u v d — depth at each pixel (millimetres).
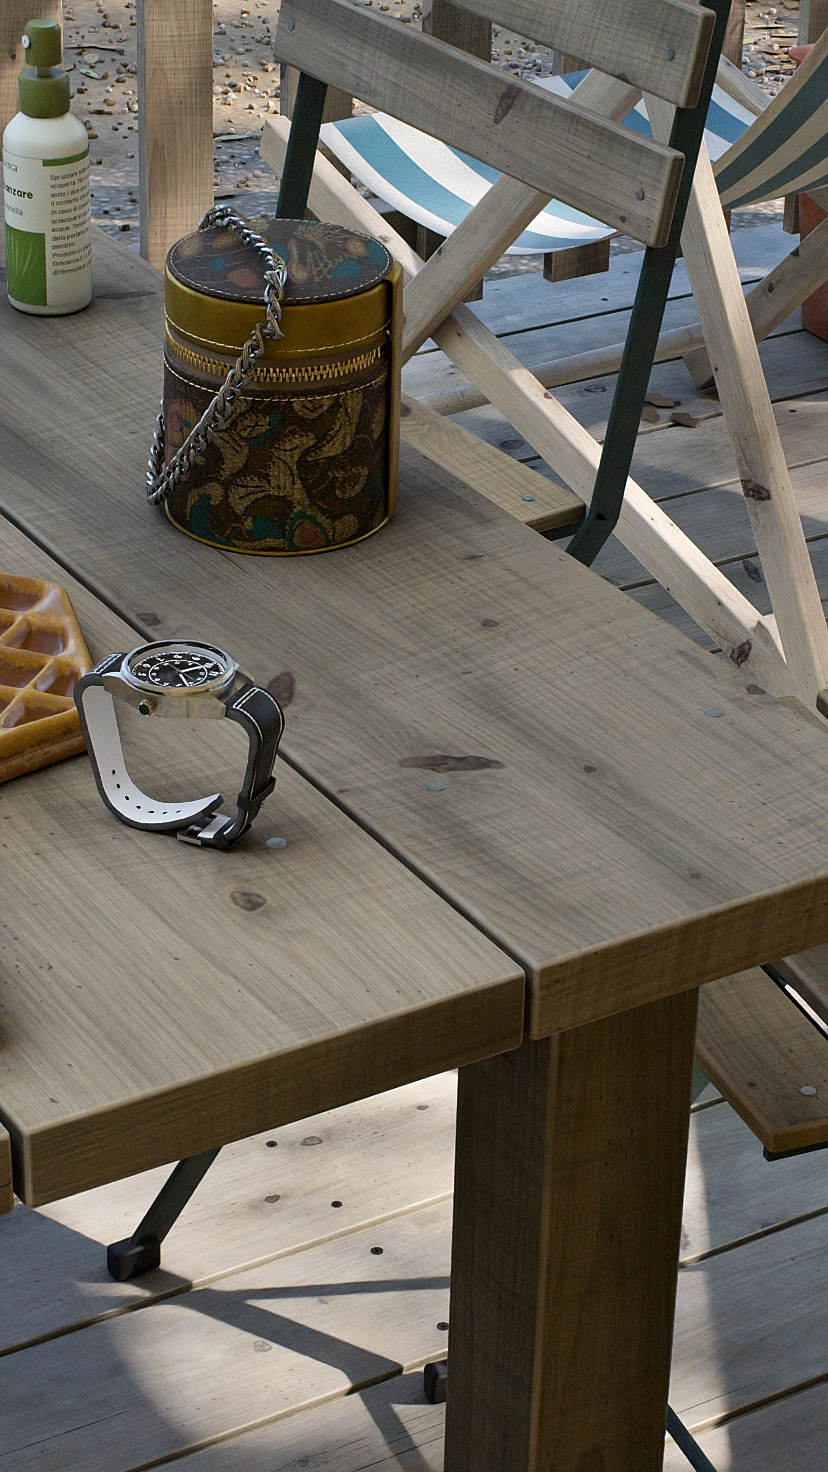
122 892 1183
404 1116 2358
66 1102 1073
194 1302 2175
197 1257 2215
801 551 2537
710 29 2019
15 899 1178
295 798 1243
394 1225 2250
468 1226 1391
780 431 3392
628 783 1258
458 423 3390
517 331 3607
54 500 1459
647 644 1356
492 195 2757
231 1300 2178
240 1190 2280
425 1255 2223
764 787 1258
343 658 1339
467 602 1384
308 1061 1111
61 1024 1111
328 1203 2270
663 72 2042
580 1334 1375
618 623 1371
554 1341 1368
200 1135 1099
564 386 3477
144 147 3198
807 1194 2291
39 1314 2160
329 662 1336
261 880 1193
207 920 1169
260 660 1336
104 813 1230
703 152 2510
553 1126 1314
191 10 3157
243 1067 1097
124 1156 1086
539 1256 1345
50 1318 2157
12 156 1603
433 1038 1137
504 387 2860
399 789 1251
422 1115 2360
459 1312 1417
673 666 1340
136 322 1635
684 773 1266
